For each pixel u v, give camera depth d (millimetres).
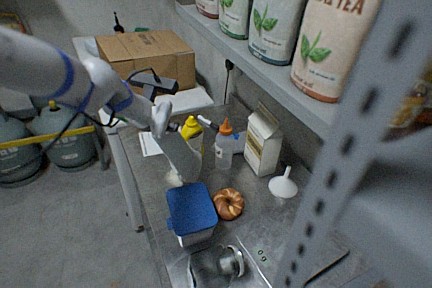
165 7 1936
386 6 165
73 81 391
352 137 206
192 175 920
